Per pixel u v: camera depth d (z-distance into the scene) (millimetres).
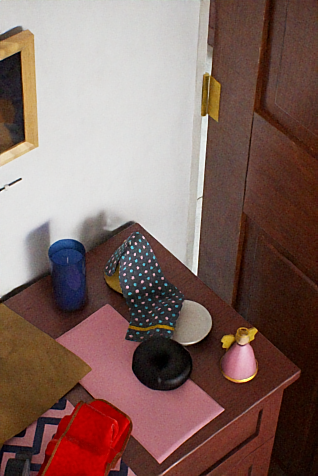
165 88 1684
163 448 1531
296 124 1615
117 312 1703
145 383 1584
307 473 2154
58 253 1661
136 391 1598
